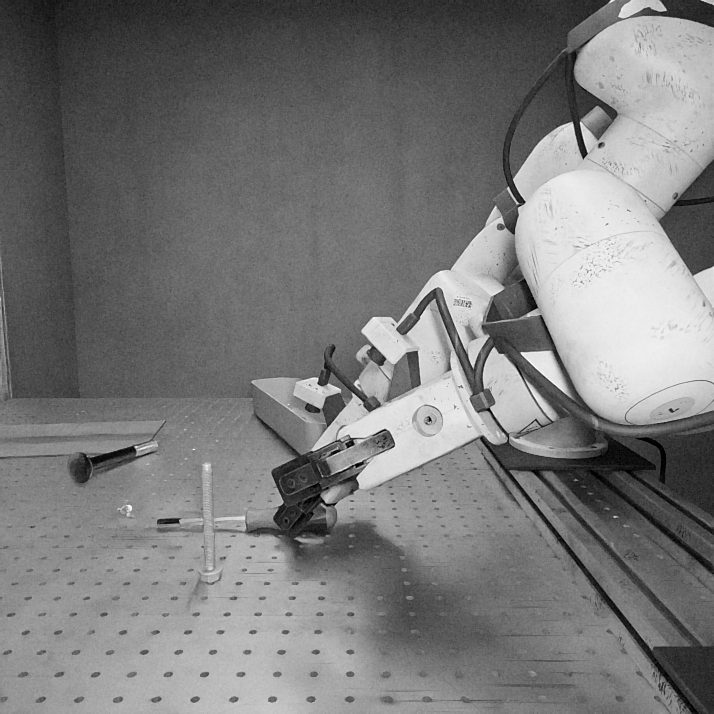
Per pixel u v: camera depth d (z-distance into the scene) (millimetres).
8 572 564
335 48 2076
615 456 765
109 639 459
